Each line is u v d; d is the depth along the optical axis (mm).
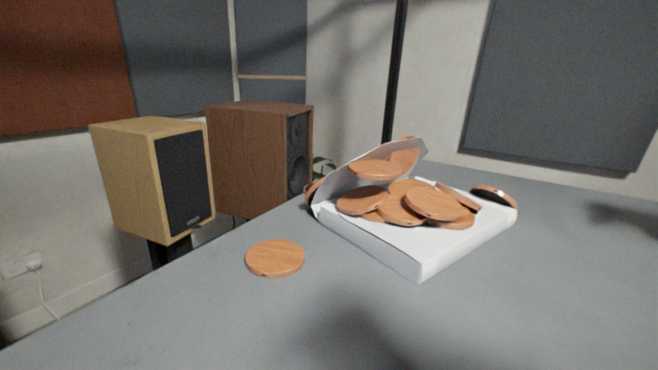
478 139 1417
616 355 369
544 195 825
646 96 1086
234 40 1738
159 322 392
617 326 410
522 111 1291
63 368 333
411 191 581
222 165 971
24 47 1023
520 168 1399
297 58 1810
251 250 529
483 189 665
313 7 1727
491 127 1372
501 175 971
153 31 1330
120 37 1236
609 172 1235
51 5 1052
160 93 1419
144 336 372
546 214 717
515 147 1344
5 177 1095
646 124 1106
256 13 1684
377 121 1720
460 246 517
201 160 787
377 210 573
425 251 484
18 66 1021
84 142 1260
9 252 1154
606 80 1127
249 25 1700
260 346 363
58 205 1240
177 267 497
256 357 349
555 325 407
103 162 740
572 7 1119
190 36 1471
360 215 578
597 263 541
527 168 1384
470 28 1344
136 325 387
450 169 1014
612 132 1159
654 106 1083
